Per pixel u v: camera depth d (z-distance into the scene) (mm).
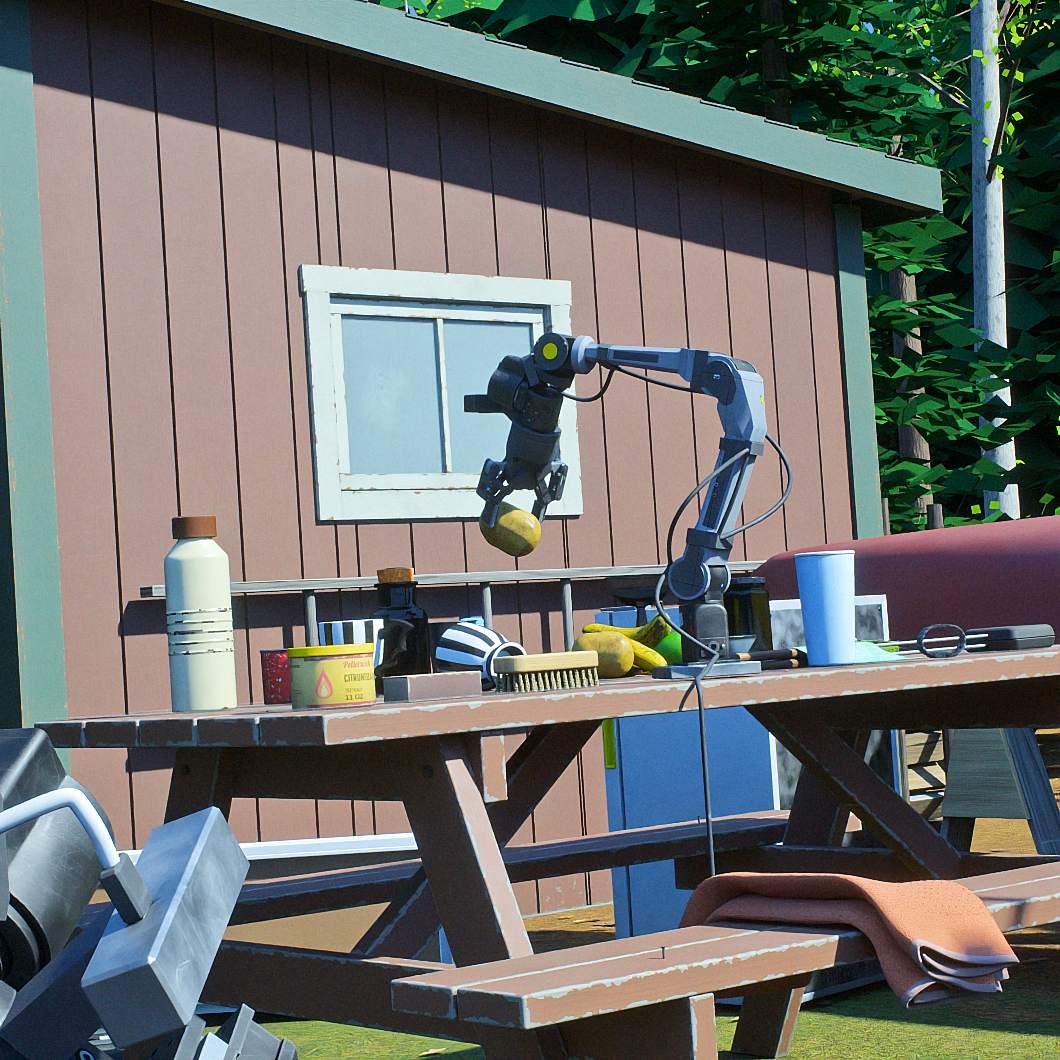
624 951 2779
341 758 3152
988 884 3216
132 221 6180
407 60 6527
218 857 732
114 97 6173
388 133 6743
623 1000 2575
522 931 2853
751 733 4896
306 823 6385
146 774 6081
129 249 6167
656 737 5062
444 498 6754
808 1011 4886
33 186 5983
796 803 4327
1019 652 3743
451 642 3288
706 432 7464
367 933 3228
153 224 6220
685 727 5010
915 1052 4360
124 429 6117
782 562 6059
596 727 3479
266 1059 795
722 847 4286
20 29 5994
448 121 6887
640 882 5094
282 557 6400
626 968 2637
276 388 6429
